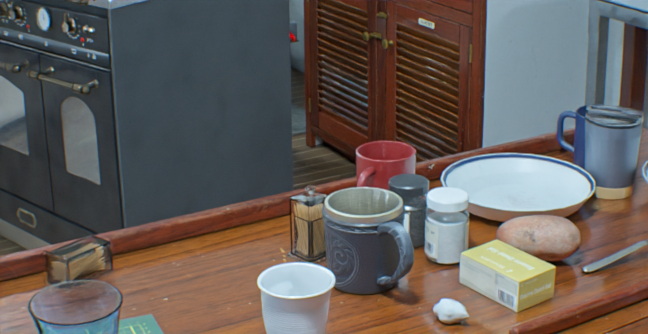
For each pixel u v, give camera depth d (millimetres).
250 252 1421
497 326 1230
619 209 1536
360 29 3533
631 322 1230
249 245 1441
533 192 1590
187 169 2736
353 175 3716
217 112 2769
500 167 1641
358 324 1240
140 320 1245
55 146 2737
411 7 3248
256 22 2798
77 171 2700
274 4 2832
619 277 1337
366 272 1293
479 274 1299
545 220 1362
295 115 4283
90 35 2513
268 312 1124
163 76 2606
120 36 2478
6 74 2812
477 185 1608
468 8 2997
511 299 1262
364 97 3577
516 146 1711
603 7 2868
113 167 2583
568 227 1357
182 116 2682
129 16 2484
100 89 2534
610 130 1529
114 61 2483
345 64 3960
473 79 3042
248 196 2927
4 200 3001
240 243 1447
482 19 2958
